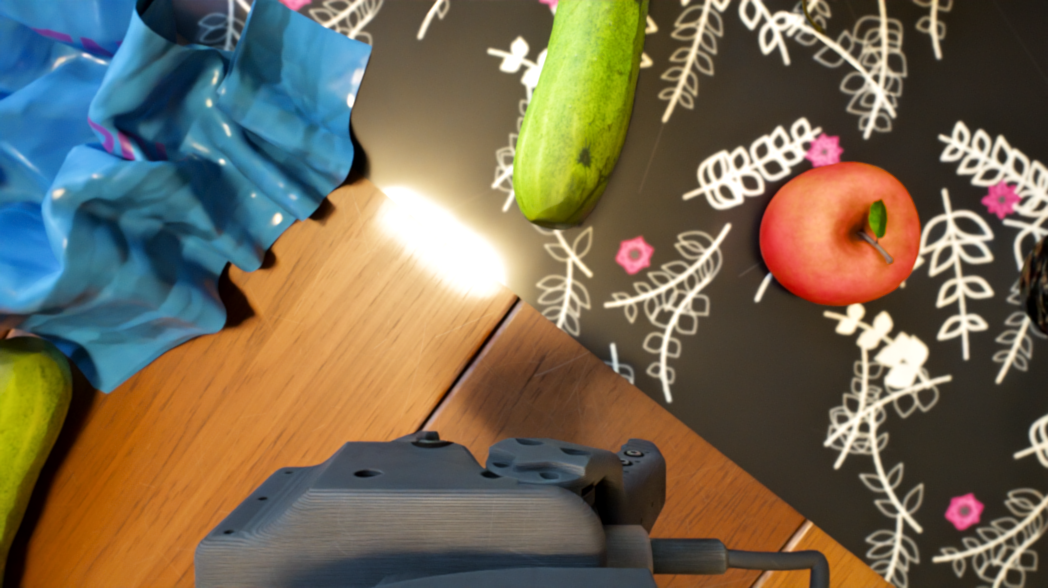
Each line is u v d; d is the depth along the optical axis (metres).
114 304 0.245
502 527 0.090
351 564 0.091
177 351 0.300
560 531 0.090
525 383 0.298
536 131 0.251
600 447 0.299
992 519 0.296
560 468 0.103
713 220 0.291
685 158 0.289
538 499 0.090
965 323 0.291
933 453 0.295
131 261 0.240
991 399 0.293
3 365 0.259
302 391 0.300
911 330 0.292
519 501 0.090
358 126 0.291
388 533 0.090
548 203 0.249
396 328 0.298
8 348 0.264
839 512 0.297
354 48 0.286
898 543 0.297
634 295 0.293
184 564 0.306
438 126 0.290
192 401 0.301
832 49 0.286
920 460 0.295
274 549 0.091
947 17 0.284
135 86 0.229
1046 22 0.283
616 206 0.291
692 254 0.292
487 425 0.299
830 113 0.287
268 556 0.091
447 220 0.293
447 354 0.298
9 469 0.269
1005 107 0.286
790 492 0.297
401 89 0.290
